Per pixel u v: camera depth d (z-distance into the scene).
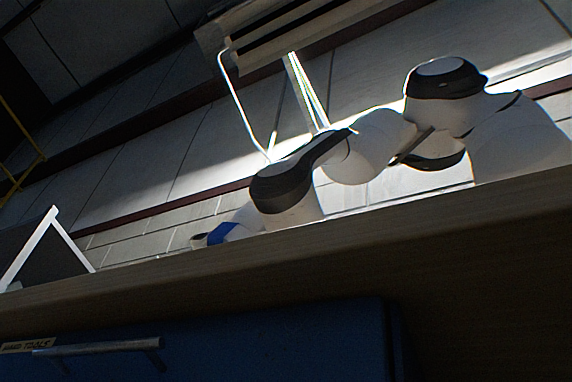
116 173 3.736
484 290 0.320
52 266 1.986
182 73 4.836
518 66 1.856
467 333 0.351
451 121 0.819
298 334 0.365
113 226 2.586
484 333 0.345
